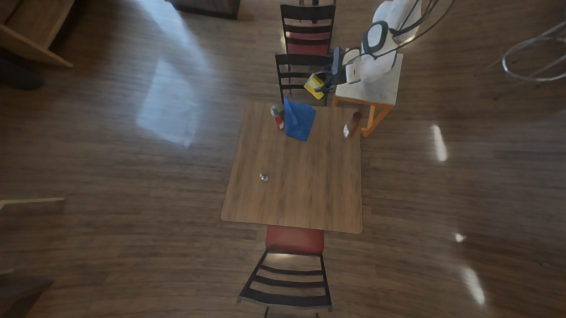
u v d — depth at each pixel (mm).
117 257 1499
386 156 1697
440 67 1989
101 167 1730
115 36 2197
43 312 1430
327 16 1195
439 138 1740
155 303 1396
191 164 1721
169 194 1635
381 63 650
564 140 1700
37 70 2040
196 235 1519
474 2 2209
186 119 1880
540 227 1501
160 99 1957
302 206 844
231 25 2274
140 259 1485
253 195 867
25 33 1977
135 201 1626
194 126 1852
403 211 1537
